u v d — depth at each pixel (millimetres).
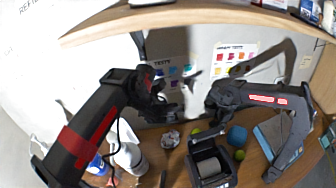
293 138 230
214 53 444
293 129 216
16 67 322
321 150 329
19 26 231
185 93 559
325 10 179
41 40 301
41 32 284
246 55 462
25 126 596
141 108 335
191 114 665
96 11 300
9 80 345
